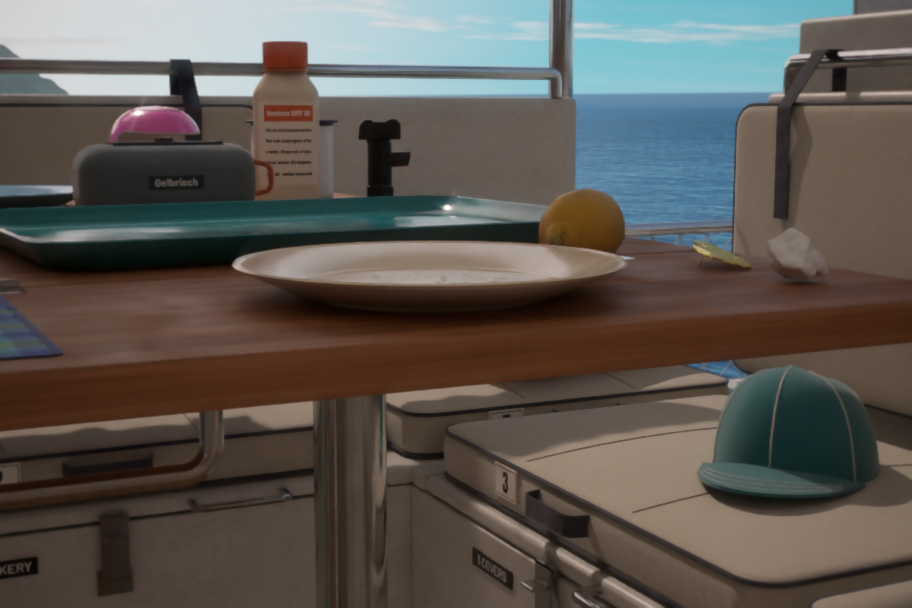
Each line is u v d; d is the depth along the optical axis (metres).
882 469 1.358
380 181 1.208
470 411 1.686
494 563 1.446
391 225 1.061
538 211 1.055
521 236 0.906
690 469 1.356
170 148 1.162
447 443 1.570
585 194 0.771
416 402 1.709
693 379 1.859
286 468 1.589
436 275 0.713
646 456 1.409
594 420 1.580
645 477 1.338
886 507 1.231
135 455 1.508
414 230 0.861
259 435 1.569
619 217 0.777
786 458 1.276
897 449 1.470
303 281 0.595
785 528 1.174
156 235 0.974
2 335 0.554
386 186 1.210
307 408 1.663
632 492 1.296
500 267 0.739
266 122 1.349
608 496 1.291
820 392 1.290
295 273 0.699
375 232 0.847
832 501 1.244
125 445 1.505
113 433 1.536
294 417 1.621
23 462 1.456
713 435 1.491
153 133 1.296
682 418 1.582
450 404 1.699
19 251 0.828
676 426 1.535
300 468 1.598
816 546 1.134
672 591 1.162
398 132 1.215
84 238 0.951
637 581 1.215
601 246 0.763
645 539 1.198
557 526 1.295
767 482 1.242
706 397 1.740
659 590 1.181
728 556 1.117
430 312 0.623
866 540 1.151
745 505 1.236
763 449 1.286
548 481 1.358
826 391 1.293
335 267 0.729
